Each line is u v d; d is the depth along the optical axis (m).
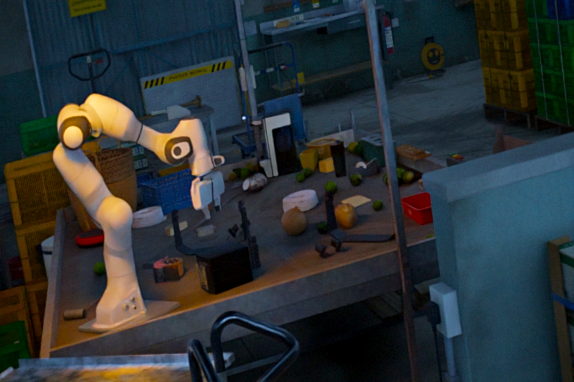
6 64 13.396
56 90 13.537
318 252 4.535
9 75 13.419
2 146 13.496
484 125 10.592
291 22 14.141
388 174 4.085
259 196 5.894
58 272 5.017
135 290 4.259
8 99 13.448
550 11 9.133
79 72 13.566
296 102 6.575
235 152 12.091
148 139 4.269
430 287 2.539
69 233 6.034
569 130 9.367
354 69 13.908
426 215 4.677
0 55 13.367
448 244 2.475
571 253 2.339
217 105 13.653
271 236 5.052
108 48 13.616
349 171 5.776
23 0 13.357
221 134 13.470
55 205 6.884
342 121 12.503
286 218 4.937
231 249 4.421
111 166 5.815
